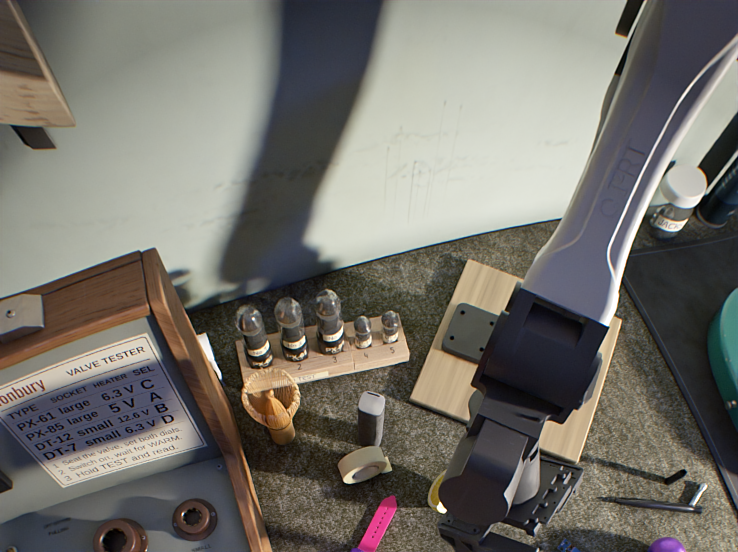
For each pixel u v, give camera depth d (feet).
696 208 2.530
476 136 1.820
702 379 2.294
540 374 1.237
